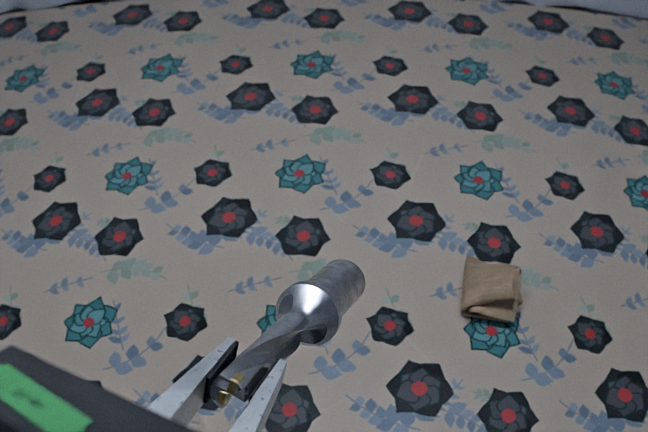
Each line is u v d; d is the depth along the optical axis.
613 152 0.935
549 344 0.799
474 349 0.794
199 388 0.317
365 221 0.867
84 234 0.856
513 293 0.780
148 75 0.989
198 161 0.909
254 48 1.015
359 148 0.921
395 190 0.890
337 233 0.859
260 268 0.835
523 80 0.994
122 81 0.984
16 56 1.021
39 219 0.868
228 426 0.749
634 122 0.965
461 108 0.961
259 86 0.975
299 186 0.891
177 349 0.787
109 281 0.826
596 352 0.796
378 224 0.866
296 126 0.938
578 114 0.966
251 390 0.329
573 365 0.788
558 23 1.066
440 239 0.858
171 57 1.007
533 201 0.889
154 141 0.926
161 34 1.034
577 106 0.974
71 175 0.900
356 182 0.895
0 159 0.917
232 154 0.915
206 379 0.321
